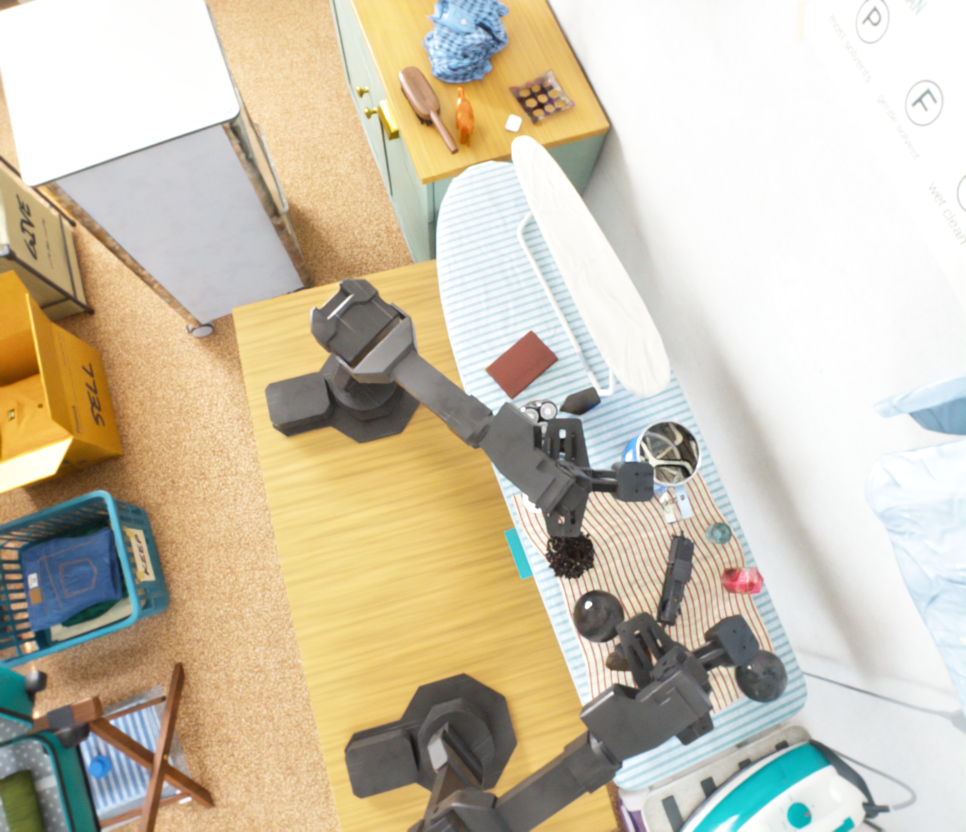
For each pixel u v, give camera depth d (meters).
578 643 0.936
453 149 1.149
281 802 1.628
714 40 0.861
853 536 0.939
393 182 1.777
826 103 0.712
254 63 2.184
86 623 1.648
